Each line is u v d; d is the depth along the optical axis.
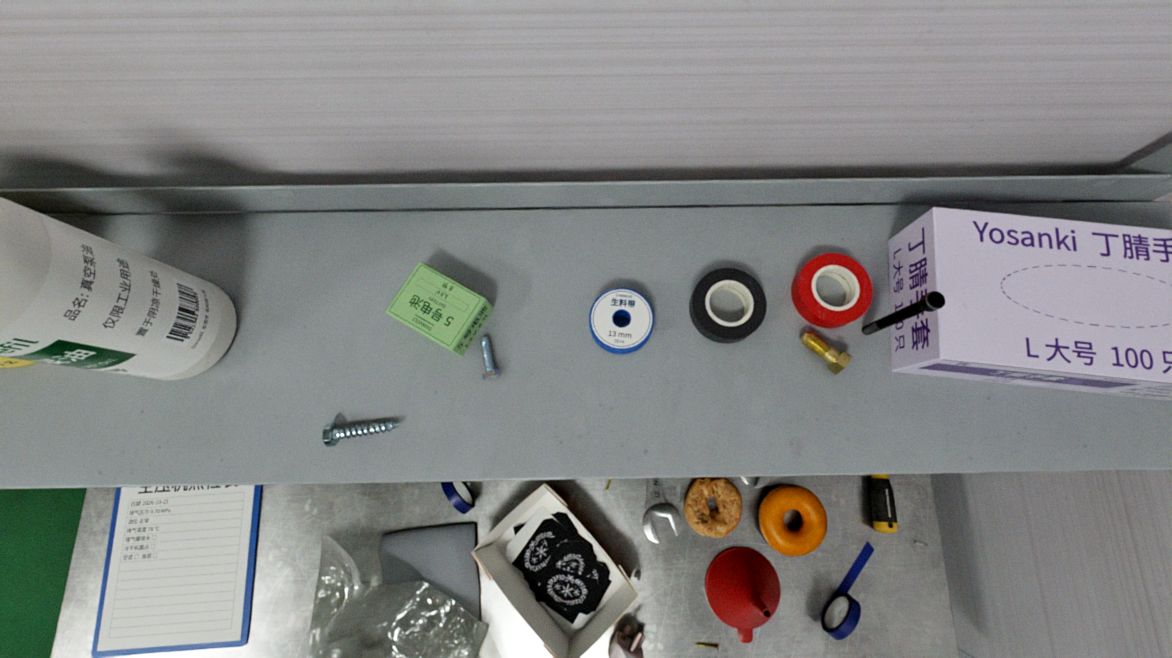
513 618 0.752
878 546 0.777
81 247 0.301
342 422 0.406
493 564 0.729
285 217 0.448
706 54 0.331
